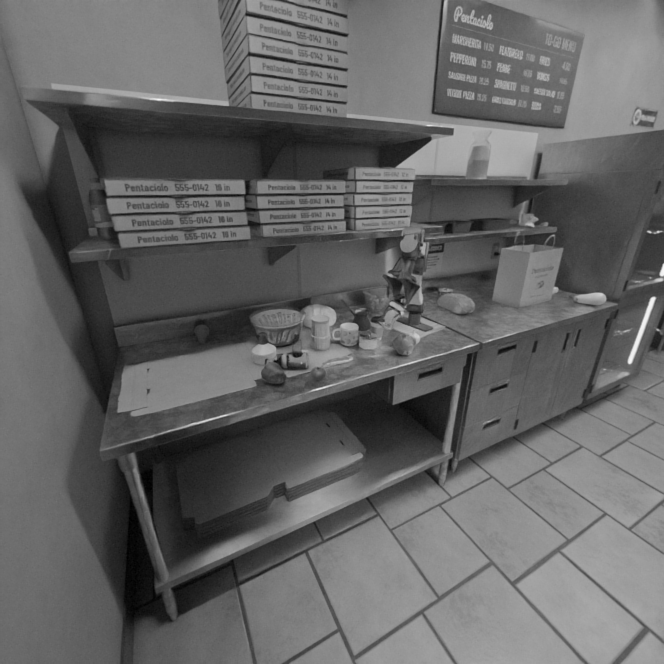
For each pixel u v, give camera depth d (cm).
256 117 110.3
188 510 139.6
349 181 143.6
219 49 136.9
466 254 239.8
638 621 129.0
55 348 104.4
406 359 140.0
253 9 102.4
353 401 224.0
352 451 170.4
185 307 163.9
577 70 230.6
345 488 158.6
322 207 135.1
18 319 83.2
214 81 139.7
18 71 114.0
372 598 136.8
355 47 160.4
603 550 154.1
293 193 126.6
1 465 64.4
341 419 194.3
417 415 210.2
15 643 58.5
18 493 68.4
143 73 128.7
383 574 145.3
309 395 118.7
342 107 124.2
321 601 135.9
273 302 181.1
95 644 91.9
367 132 137.1
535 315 187.4
